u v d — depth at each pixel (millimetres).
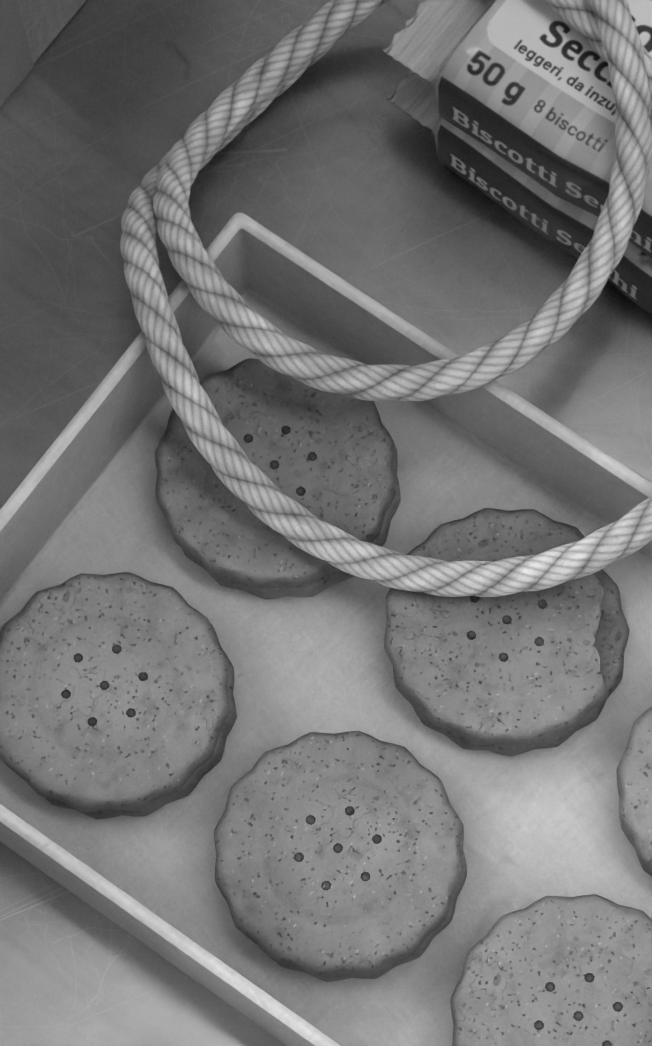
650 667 601
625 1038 566
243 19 643
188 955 556
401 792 579
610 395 621
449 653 585
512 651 586
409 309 626
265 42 642
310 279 594
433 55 599
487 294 627
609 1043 565
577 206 600
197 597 606
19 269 629
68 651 586
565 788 595
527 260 628
